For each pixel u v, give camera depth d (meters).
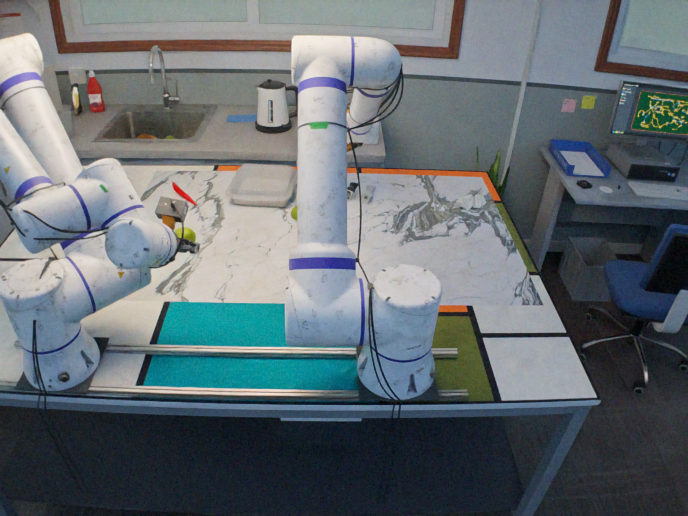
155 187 2.161
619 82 2.833
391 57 1.268
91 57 2.713
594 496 2.073
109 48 2.673
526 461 2.212
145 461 1.873
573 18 2.633
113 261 1.041
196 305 1.598
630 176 2.754
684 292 2.195
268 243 1.873
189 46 2.689
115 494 1.755
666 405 2.466
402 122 2.979
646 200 2.590
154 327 1.512
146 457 1.887
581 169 2.818
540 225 3.133
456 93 2.881
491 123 2.984
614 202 2.561
